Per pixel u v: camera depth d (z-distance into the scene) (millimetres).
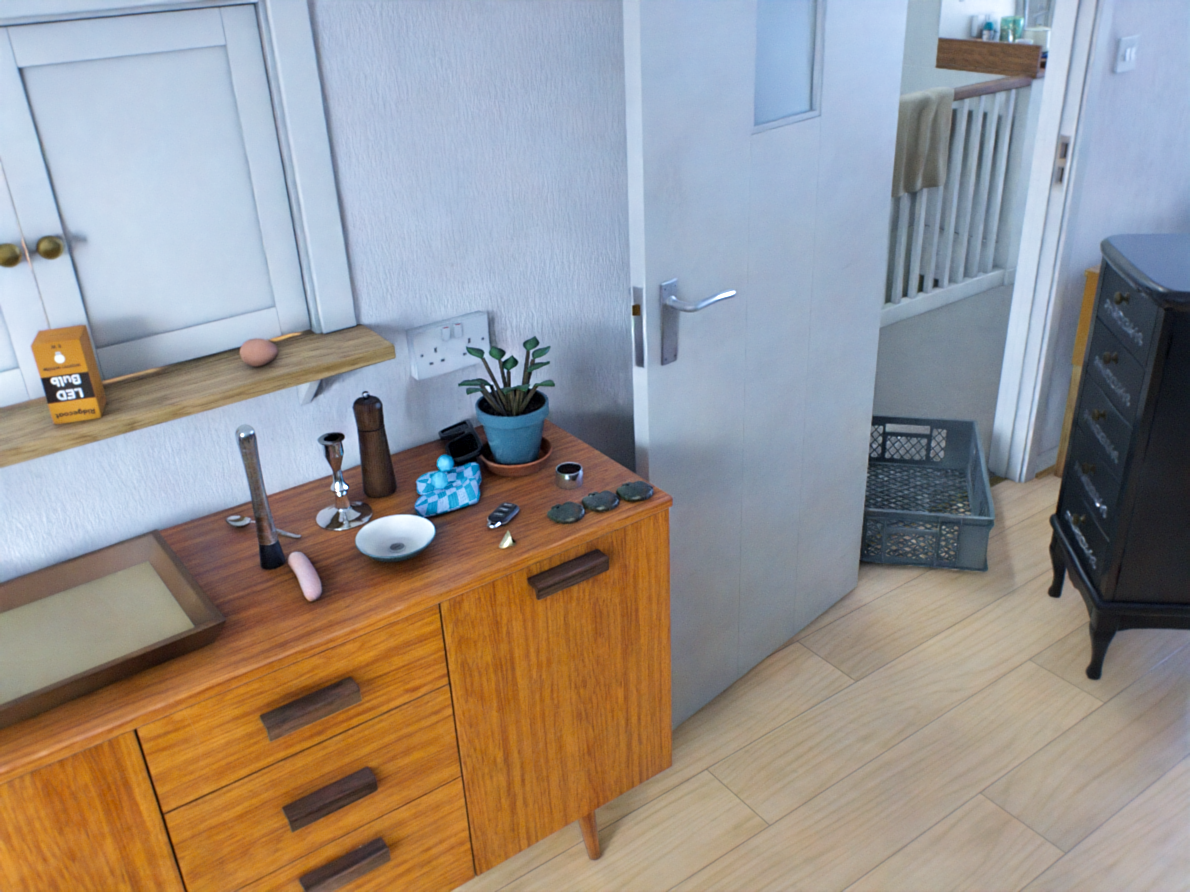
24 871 1275
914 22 4787
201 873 1427
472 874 1744
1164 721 2283
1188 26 2873
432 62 1678
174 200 1547
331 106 1611
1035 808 2086
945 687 2413
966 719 2317
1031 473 3217
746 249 1981
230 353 1668
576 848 2050
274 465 1769
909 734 2284
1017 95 4477
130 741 1295
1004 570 2812
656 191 1755
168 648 1352
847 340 2348
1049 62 2743
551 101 1826
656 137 1717
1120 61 2733
